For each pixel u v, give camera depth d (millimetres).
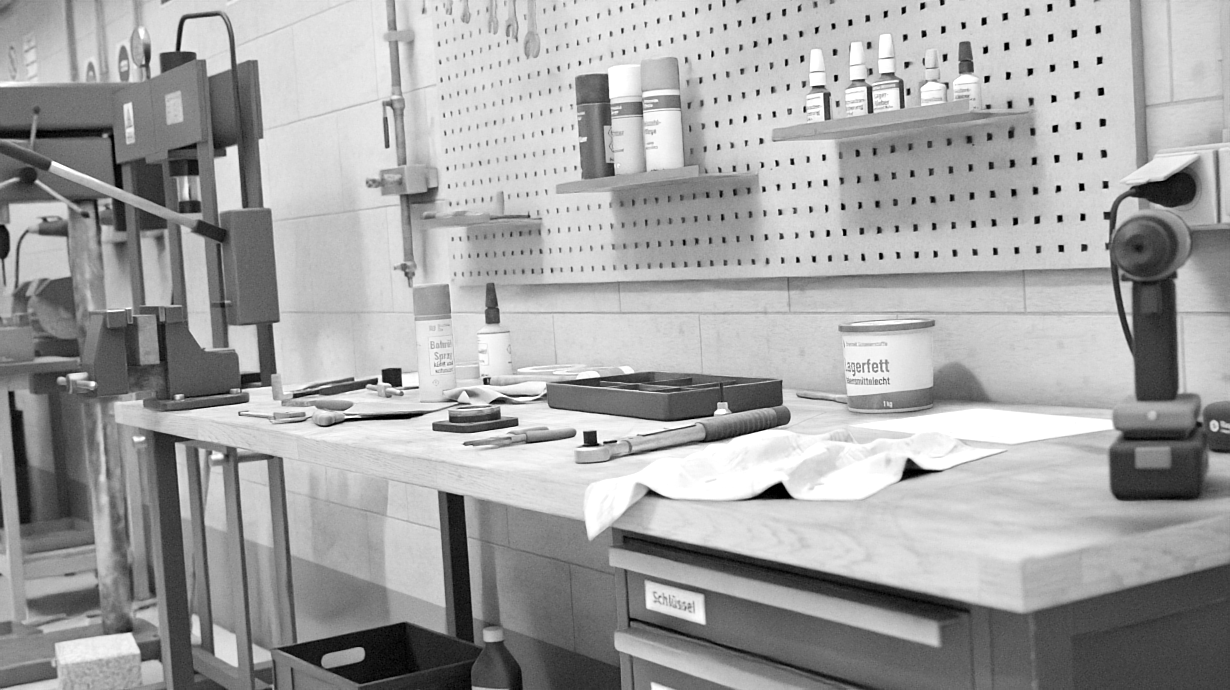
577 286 3131
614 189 2850
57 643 4495
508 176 3324
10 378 5291
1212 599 1365
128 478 5492
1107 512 1345
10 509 5290
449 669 2981
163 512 3184
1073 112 2038
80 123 4733
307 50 4160
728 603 1583
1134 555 1245
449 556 3523
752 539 1454
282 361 4503
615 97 2765
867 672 1415
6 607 5706
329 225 4138
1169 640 1396
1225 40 1830
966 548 1234
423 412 2554
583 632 3227
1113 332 2040
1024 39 2096
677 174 2571
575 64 3029
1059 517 1337
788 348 2596
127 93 4106
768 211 2577
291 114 4290
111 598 4864
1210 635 1424
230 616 5072
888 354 2161
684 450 1918
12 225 7153
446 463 1968
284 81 4311
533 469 1837
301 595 4532
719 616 1598
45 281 5755
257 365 4674
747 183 2617
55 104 4694
